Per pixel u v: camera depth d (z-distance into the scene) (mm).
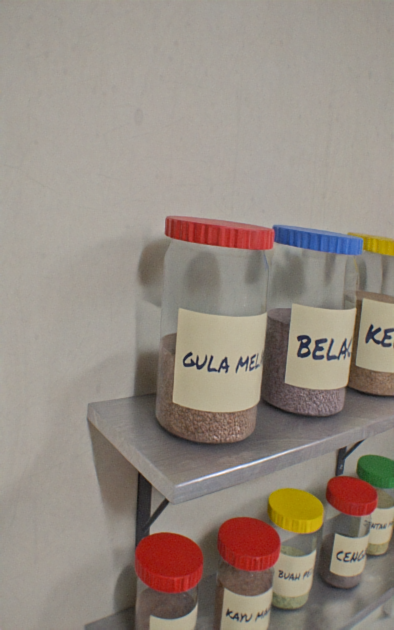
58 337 653
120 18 633
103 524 738
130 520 767
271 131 818
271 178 834
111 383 711
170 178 718
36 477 662
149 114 682
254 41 770
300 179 875
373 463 990
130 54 651
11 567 656
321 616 807
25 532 663
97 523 731
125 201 681
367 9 923
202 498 850
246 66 768
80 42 607
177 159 720
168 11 673
